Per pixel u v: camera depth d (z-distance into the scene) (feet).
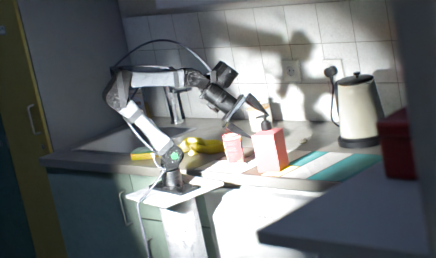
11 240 14.745
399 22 3.034
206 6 12.910
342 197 4.053
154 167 11.498
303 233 3.729
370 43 11.276
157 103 14.130
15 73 13.324
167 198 10.194
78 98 13.631
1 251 15.049
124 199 12.177
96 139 13.511
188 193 10.227
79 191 12.784
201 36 13.106
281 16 12.056
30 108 13.335
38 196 13.869
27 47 13.036
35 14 13.088
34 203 13.996
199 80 10.255
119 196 12.041
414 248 3.385
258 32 12.393
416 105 3.085
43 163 13.035
